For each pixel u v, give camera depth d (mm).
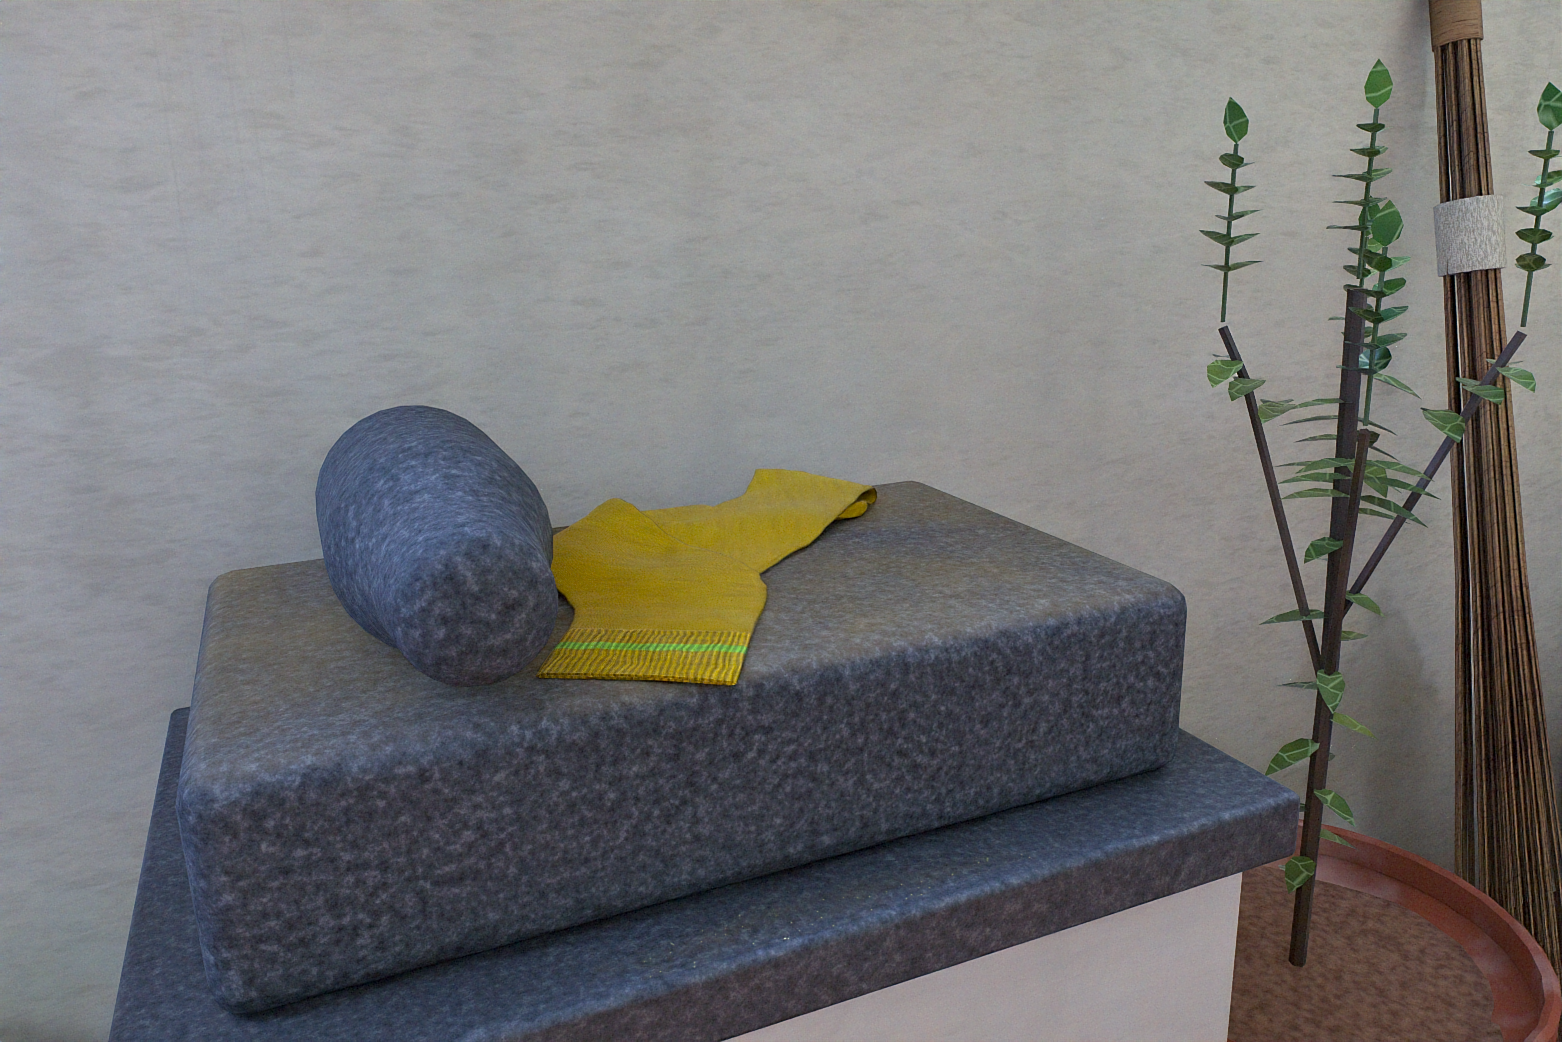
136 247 529
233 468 568
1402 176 843
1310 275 829
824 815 417
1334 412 871
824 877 420
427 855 358
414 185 571
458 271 589
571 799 374
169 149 526
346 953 355
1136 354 781
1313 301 836
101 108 512
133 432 546
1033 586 471
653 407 649
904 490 634
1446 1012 669
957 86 680
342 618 454
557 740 368
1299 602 653
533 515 391
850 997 396
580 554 498
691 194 630
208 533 570
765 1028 403
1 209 505
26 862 570
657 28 602
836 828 420
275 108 539
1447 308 806
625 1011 360
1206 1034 504
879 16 650
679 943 384
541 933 385
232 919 338
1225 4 745
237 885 336
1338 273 839
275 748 344
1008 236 718
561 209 603
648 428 651
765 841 409
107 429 541
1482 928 728
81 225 519
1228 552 859
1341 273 841
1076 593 462
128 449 547
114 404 540
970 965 436
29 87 499
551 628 353
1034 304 738
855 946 392
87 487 544
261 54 532
